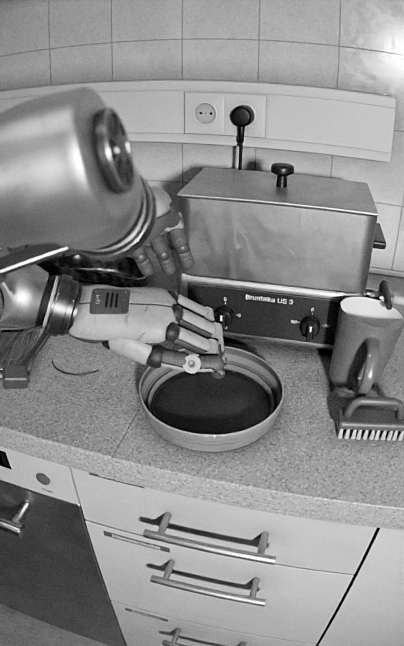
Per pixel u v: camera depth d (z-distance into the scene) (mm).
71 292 479
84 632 994
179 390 641
